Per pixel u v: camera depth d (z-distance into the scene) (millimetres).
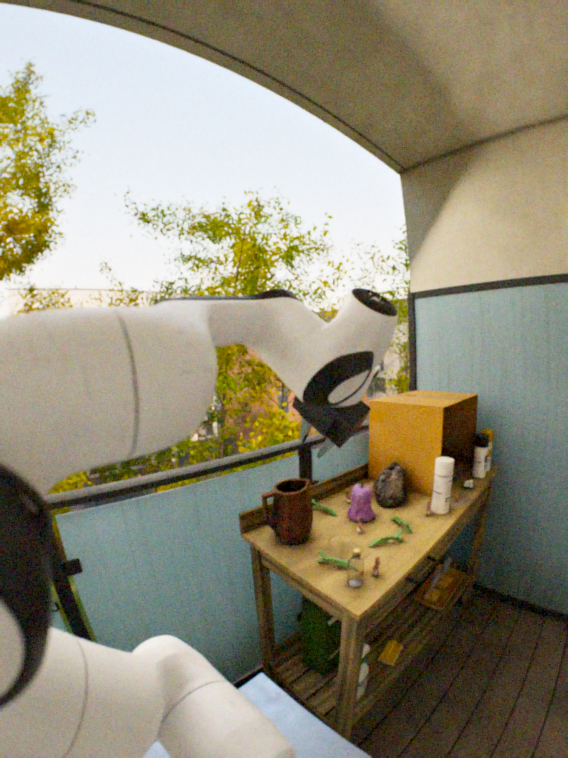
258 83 1009
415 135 1332
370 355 379
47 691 114
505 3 472
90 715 125
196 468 873
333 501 1136
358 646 617
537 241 1189
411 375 1718
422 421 1112
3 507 94
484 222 1384
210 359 218
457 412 1433
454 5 543
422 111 1136
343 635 629
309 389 354
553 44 556
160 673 212
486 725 687
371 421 1302
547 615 1184
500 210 1302
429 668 1031
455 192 1474
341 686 644
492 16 541
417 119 1201
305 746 384
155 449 203
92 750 112
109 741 124
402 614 1158
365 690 803
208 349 218
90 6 496
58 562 612
